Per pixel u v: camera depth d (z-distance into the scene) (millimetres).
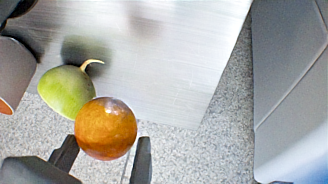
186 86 281
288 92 261
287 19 291
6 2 135
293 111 236
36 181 56
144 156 192
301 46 241
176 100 312
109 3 196
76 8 207
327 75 180
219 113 421
